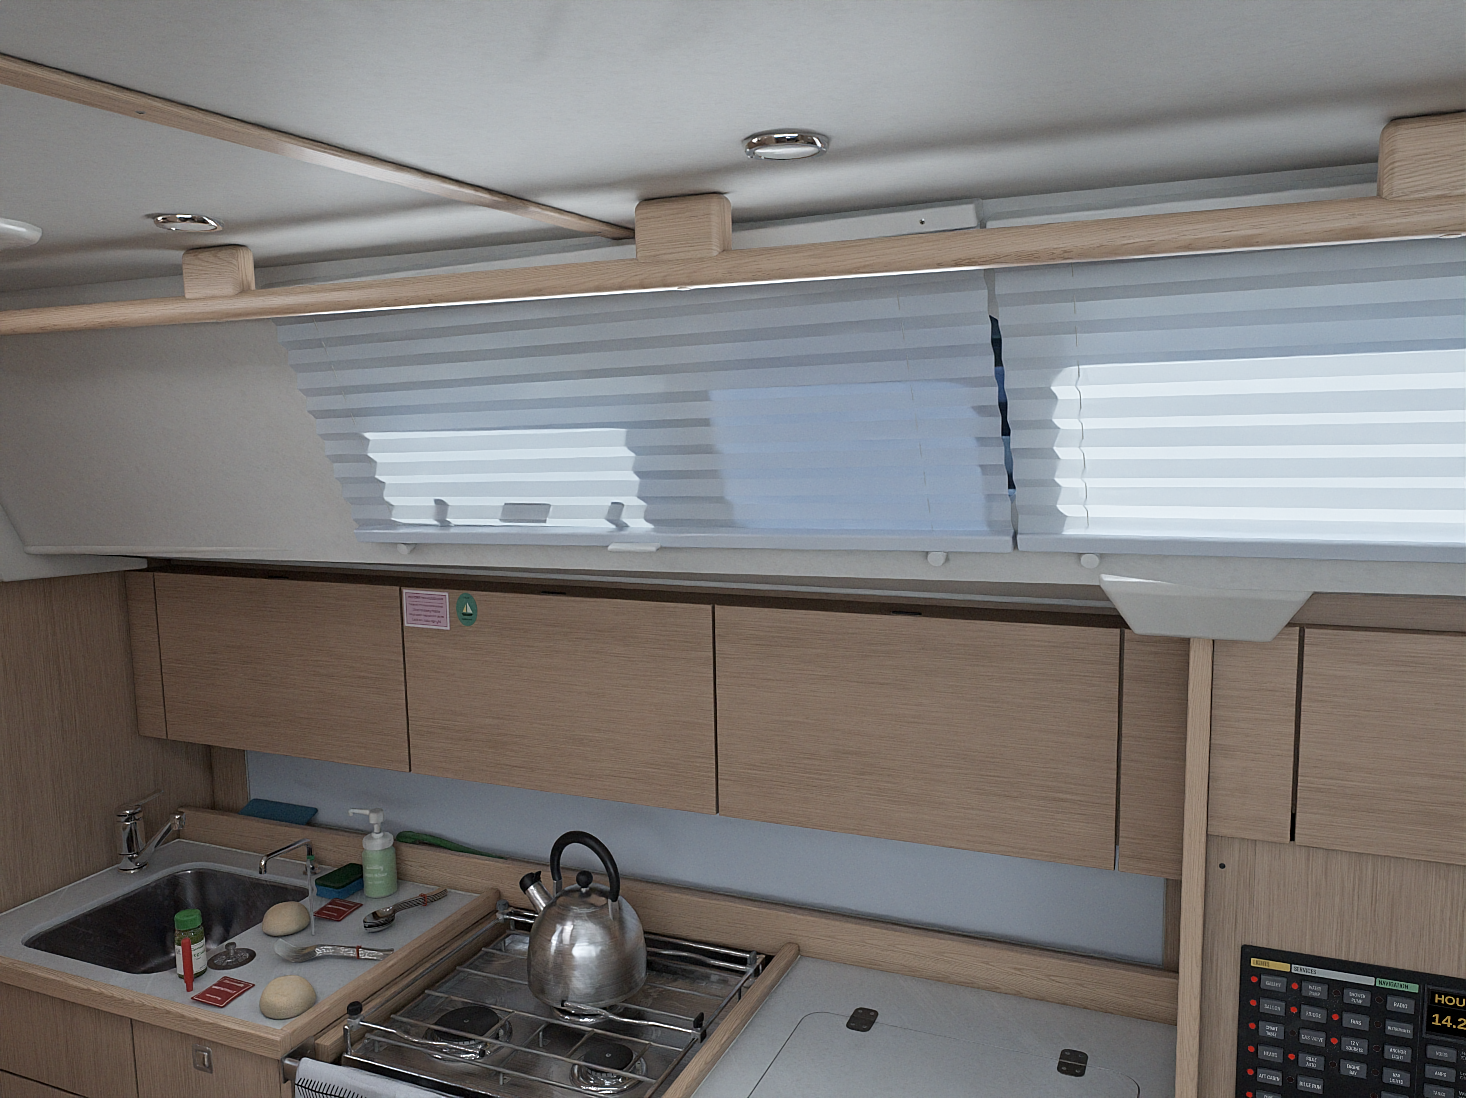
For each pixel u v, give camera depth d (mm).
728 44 584
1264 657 1240
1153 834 1526
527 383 1353
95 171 859
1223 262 979
